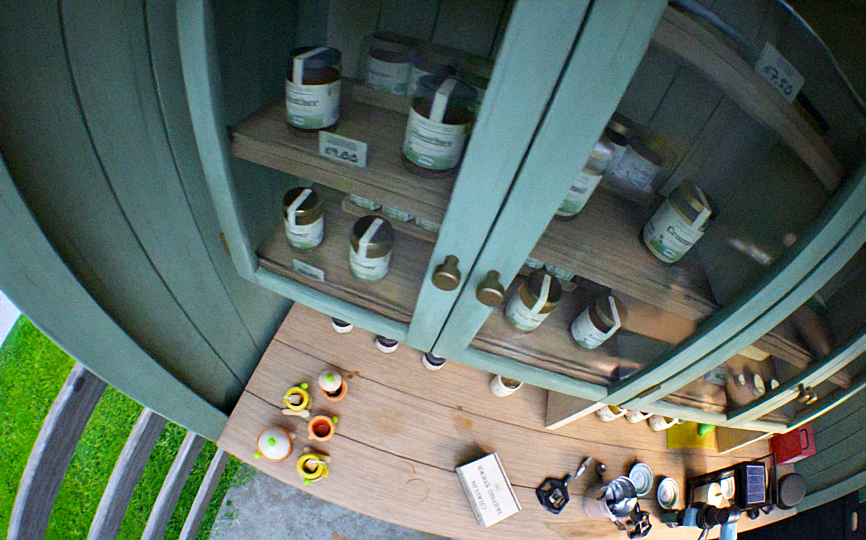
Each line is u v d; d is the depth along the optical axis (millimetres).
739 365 628
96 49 148
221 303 540
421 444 664
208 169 350
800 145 162
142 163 272
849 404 538
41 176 140
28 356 855
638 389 462
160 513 538
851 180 138
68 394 288
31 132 114
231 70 356
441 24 438
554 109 213
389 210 634
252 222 571
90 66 151
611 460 704
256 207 568
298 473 549
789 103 149
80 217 203
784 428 498
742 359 646
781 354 344
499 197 282
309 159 338
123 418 998
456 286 329
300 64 303
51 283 156
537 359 522
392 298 551
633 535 547
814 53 182
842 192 152
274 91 477
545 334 572
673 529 565
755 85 156
